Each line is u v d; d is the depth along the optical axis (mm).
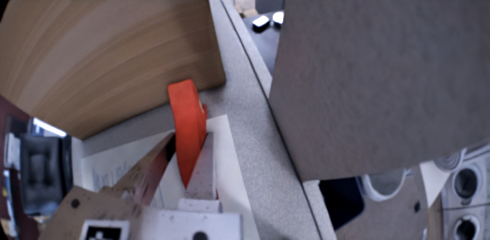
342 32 62
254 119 227
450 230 638
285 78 148
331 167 114
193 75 200
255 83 244
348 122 81
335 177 111
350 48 62
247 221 187
